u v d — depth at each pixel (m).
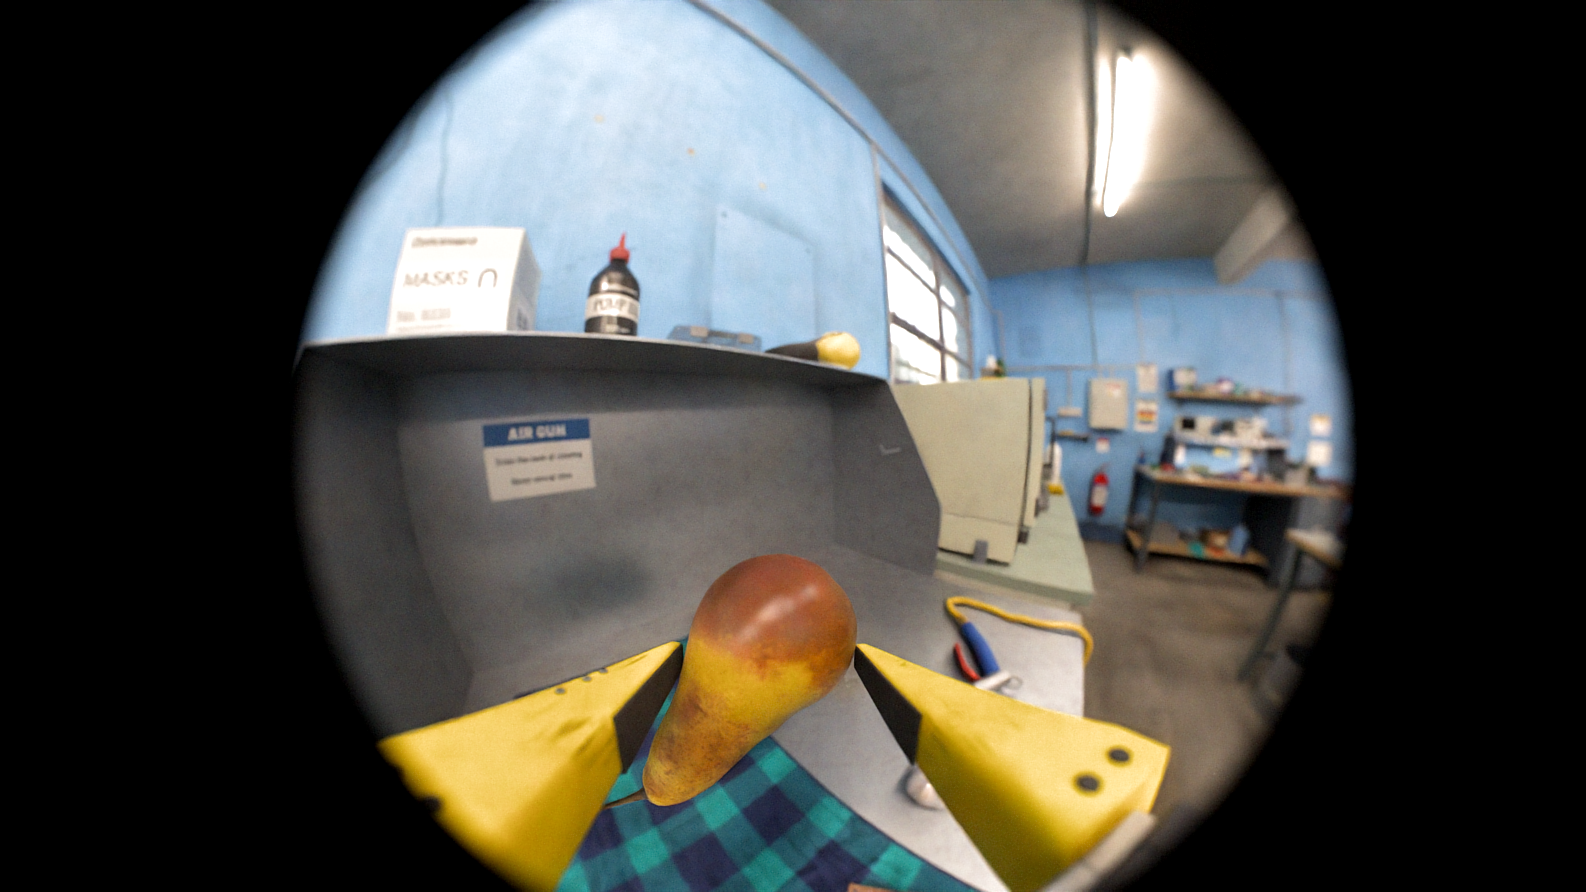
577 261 0.270
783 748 0.195
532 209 0.199
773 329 0.550
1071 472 2.182
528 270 0.175
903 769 0.167
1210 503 1.165
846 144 0.671
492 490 0.217
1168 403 1.443
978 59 0.446
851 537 0.681
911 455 0.549
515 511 0.240
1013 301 2.377
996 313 2.531
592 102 0.188
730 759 0.061
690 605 0.436
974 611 0.402
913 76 0.603
